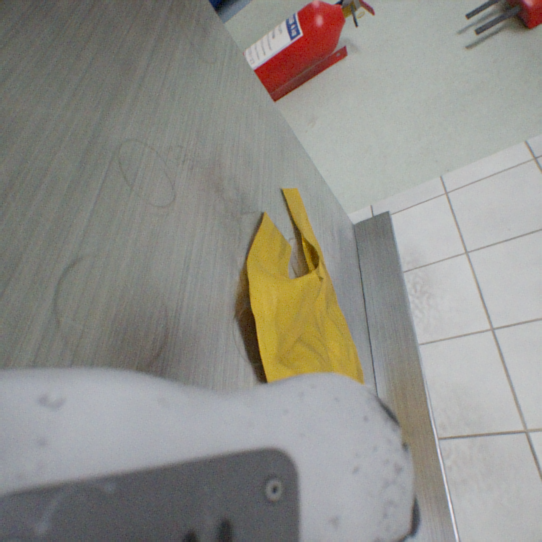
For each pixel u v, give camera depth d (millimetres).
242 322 315
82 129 223
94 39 254
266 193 434
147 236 246
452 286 618
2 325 157
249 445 55
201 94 364
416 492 498
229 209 349
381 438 68
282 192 479
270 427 58
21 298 167
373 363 616
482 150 713
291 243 458
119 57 272
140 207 248
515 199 624
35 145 193
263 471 52
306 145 1055
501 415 498
